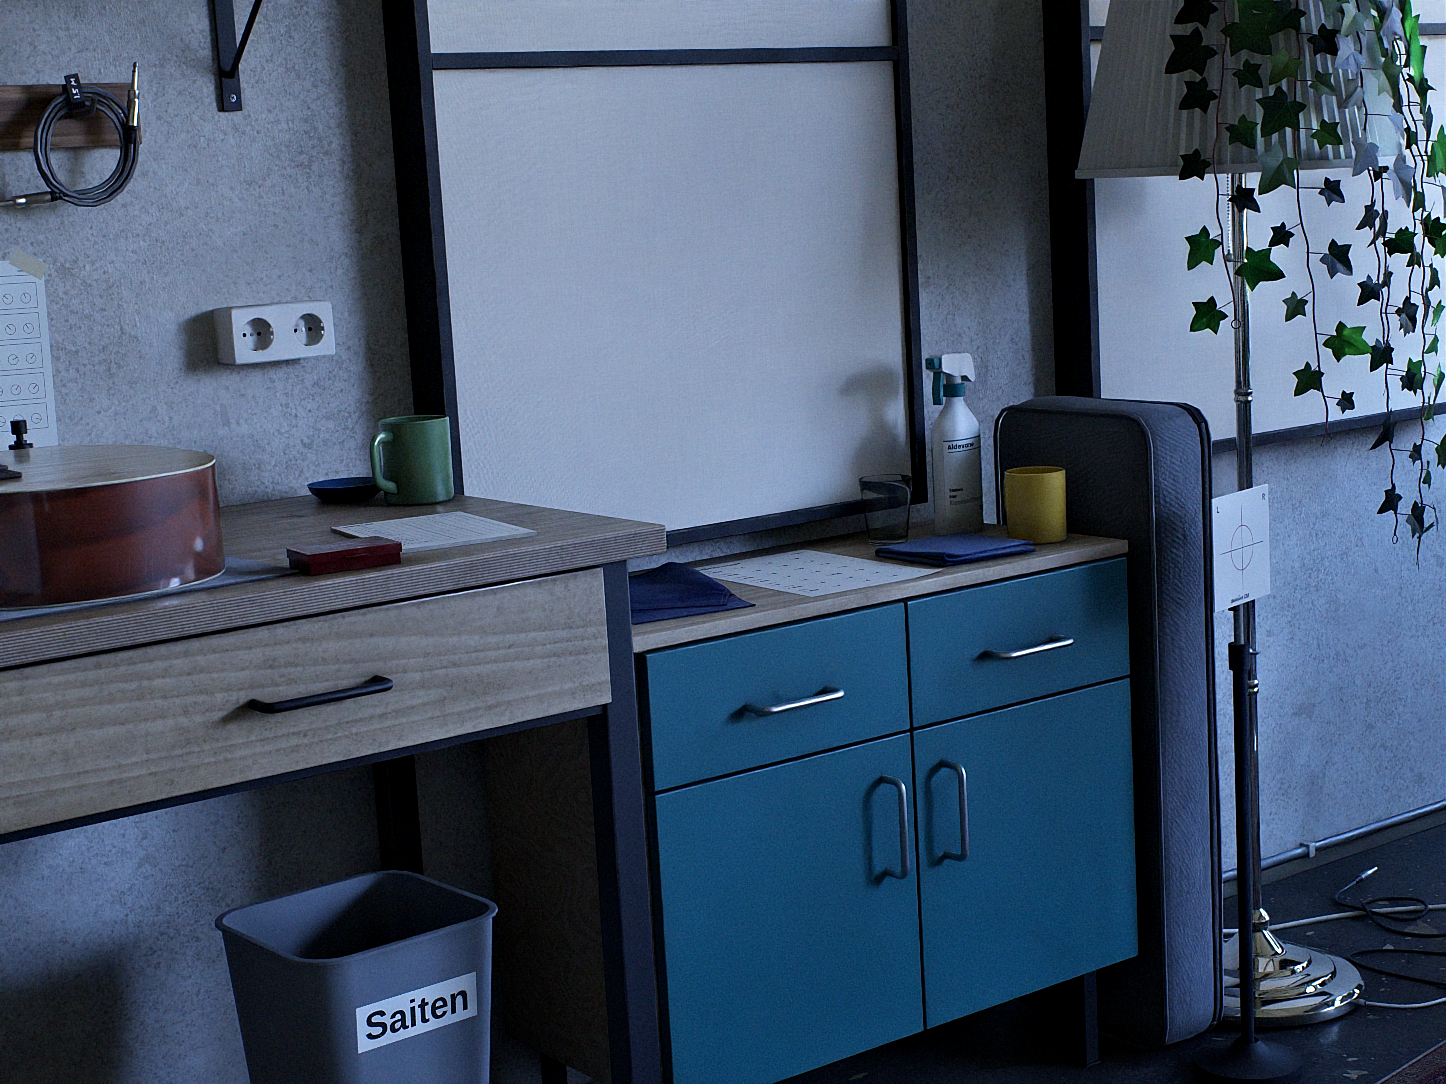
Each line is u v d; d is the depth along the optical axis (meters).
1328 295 3.781
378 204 2.801
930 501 3.389
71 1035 2.662
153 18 2.609
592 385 2.926
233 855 2.764
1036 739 2.982
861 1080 3.175
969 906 2.937
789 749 2.733
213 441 2.700
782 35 3.061
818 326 3.141
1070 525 3.179
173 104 2.632
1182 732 3.125
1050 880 3.021
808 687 2.742
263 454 2.740
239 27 2.672
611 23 2.897
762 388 3.093
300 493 2.774
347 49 2.757
